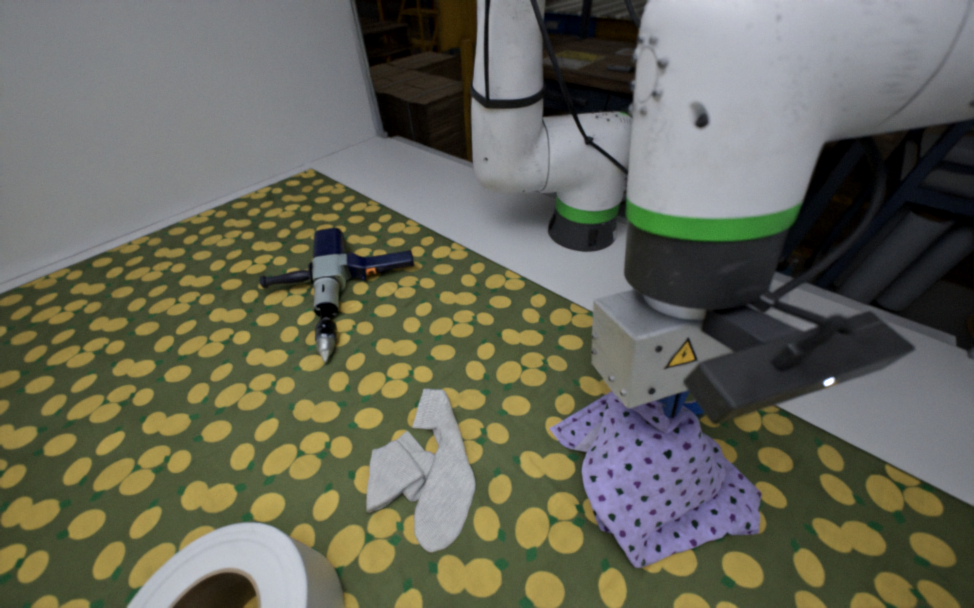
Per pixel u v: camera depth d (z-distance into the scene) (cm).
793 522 42.3
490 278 73.4
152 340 64.3
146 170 85.8
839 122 19.3
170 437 51.6
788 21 16.1
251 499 45.5
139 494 46.3
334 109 112.4
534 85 55.5
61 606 38.6
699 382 21.2
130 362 61.0
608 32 294.7
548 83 176.4
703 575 39.0
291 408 54.2
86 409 55.0
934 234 126.9
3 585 40.0
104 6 70.4
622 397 30.3
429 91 209.0
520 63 52.3
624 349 28.0
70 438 51.8
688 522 41.8
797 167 19.5
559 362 58.7
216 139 93.3
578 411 52.5
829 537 41.1
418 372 58.1
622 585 38.6
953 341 60.1
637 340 26.1
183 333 65.3
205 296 71.9
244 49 89.4
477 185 100.8
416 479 44.6
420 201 95.6
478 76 55.7
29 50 66.3
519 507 44.1
